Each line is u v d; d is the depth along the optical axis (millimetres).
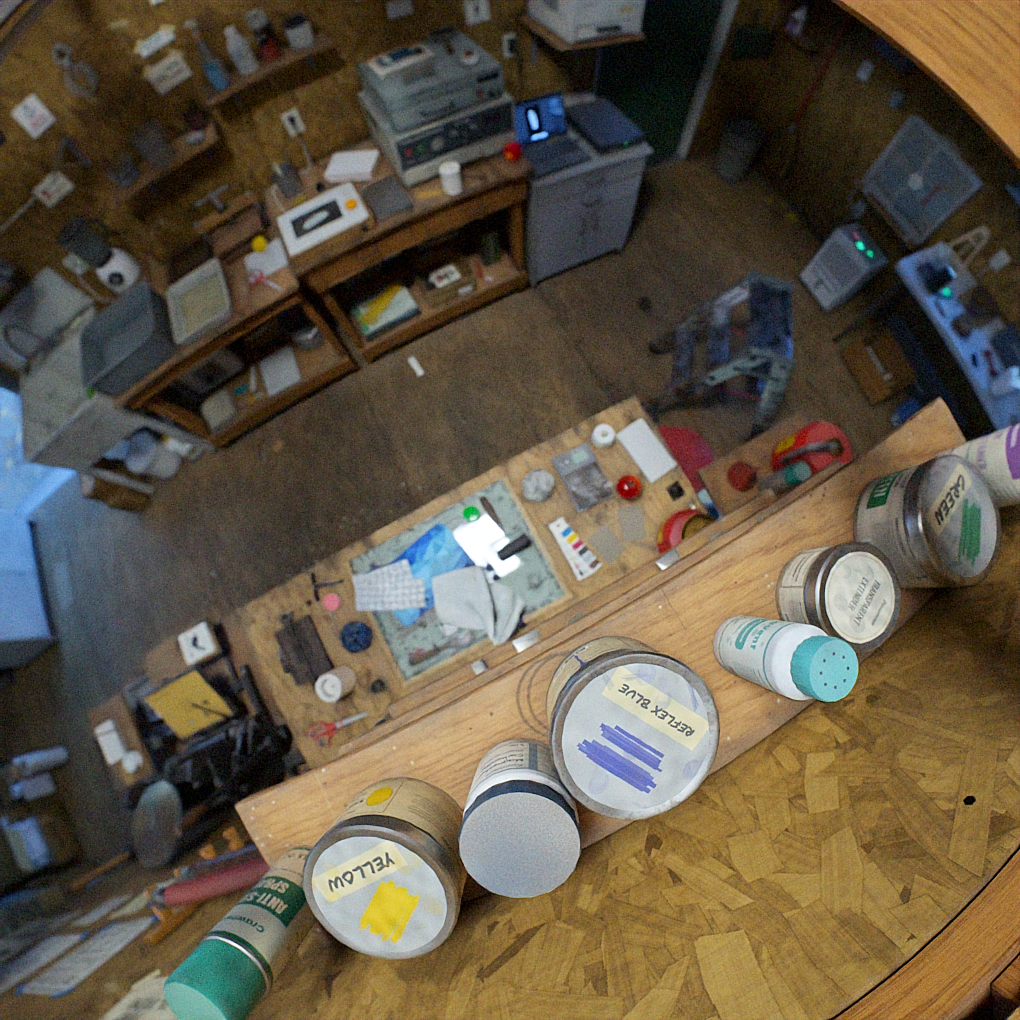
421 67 1186
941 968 97
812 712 362
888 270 2186
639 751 282
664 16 1543
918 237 1808
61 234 1017
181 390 2110
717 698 374
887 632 318
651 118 2243
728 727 369
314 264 1448
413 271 2202
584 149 1703
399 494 2188
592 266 2440
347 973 278
